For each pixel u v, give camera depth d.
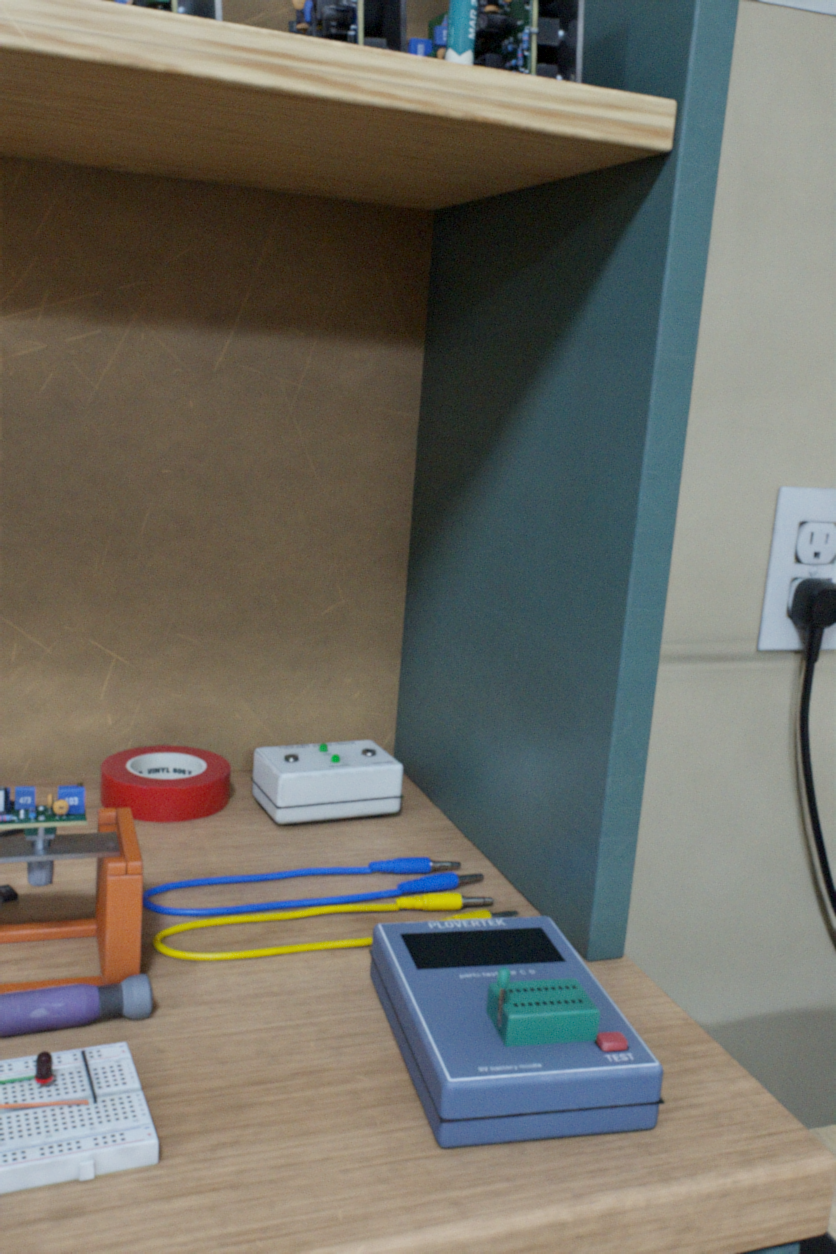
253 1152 0.371
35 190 0.600
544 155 0.470
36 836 0.453
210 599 0.676
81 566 0.648
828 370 0.809
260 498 0.673
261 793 0.640
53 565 0.643
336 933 0.515
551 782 0.537
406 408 0.691
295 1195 0.353
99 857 0.457
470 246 0.623
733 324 0.776
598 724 0.497
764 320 0.783
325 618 0.702
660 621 0.481
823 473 0.826
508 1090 0.378
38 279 0.609
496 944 0.464
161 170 0.596
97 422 0.634
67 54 0.368
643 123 0.437
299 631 0.698
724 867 0.872
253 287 0.647
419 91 0.407
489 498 0.600
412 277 0.675
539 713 0.548
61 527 0.640
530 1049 0.395
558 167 0.495
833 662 0.864
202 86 0.394
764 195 0.763
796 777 0.876
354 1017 0.451
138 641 0.667
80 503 0.641
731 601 0.822
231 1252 0.329
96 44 0.370
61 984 0.448
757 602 0.830
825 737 0.877
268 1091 0.402
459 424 0.637
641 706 0.487
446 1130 0.376
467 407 0.627
